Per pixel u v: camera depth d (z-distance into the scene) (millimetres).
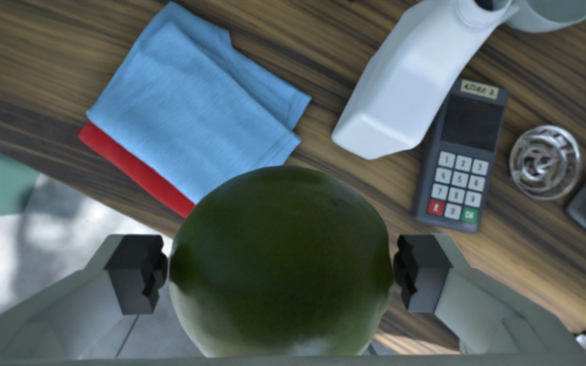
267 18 381
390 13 388
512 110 395
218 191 109
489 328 86
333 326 87
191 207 361
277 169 111
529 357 61
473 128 365
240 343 88
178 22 361
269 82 375
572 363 60
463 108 365
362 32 386
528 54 396
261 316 85
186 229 104
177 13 361
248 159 356
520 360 60
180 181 348
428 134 385
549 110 397
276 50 382
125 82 346
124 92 347
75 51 371
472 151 366
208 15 378
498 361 60
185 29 364
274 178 104
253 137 359
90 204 1150
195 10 377
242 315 86
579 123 399
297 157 383
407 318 390
